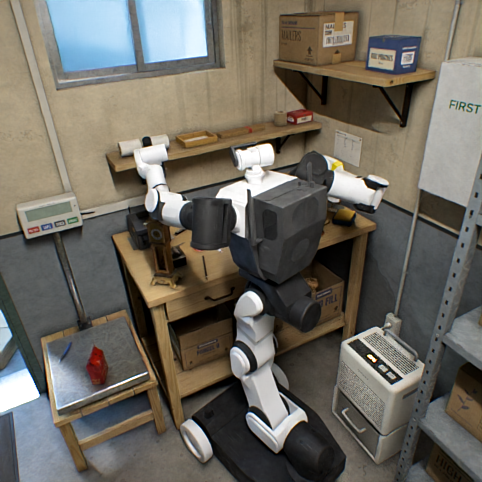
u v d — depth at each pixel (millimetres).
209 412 1910
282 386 2112
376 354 1805
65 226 1883
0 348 2540
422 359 2068
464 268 1146
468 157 1387
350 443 2006
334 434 2052
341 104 2080
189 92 1993
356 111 2000
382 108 1851
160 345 1804
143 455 2009
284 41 1955
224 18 1915
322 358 2481
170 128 2029
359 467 1903
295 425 1709
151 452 2020
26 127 1737
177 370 2201
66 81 1799
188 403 2254
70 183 1923
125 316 2297
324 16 1719
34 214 1795
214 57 2043
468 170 1400
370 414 1820
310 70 1824
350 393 1922
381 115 1867
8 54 1598
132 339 2034
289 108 2294
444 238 1745
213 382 2135
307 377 2364
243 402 2015
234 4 1908
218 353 2244
